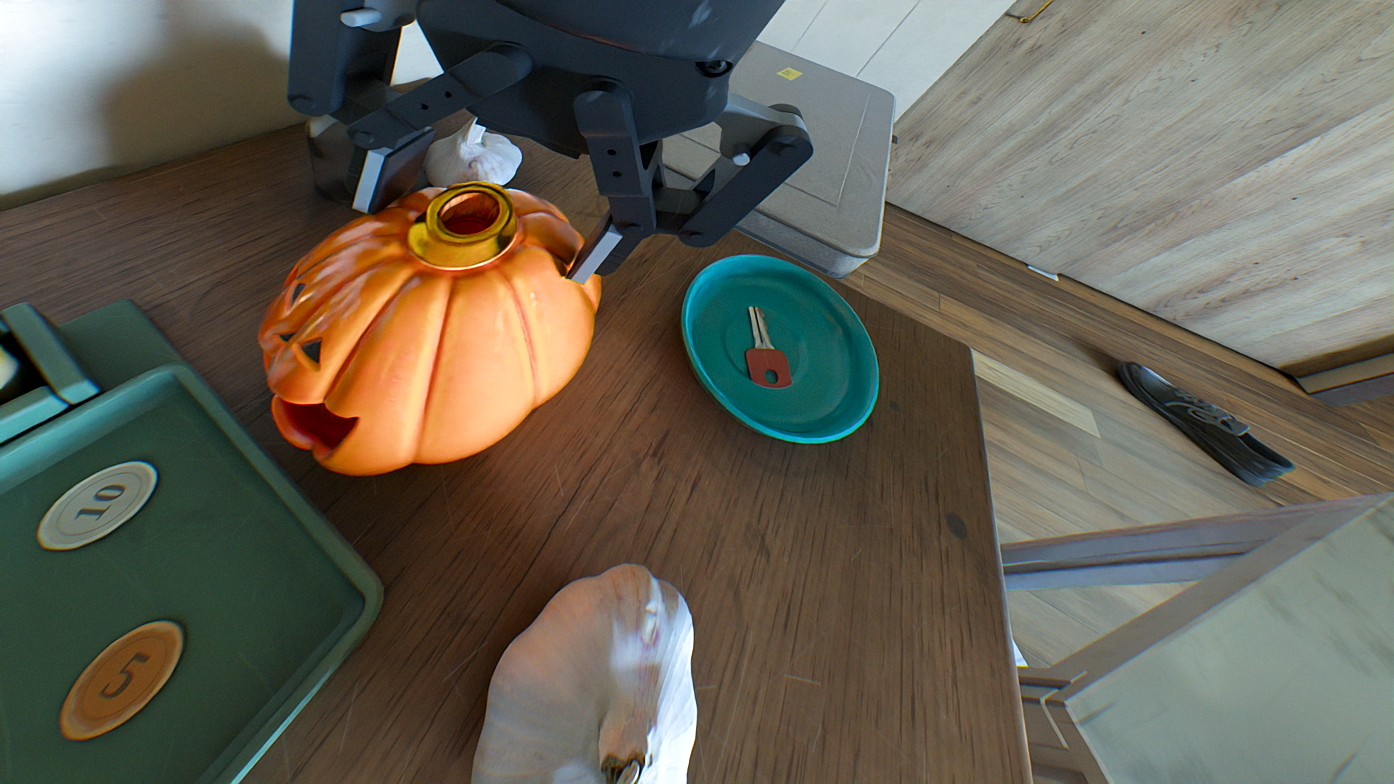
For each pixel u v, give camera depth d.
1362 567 0.306
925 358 0.261
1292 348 1.355
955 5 1.028
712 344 0.224
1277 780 0.206
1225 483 1.005
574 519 0.159
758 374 0.218
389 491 0.153
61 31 0.190
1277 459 1.017
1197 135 1.188
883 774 0.128
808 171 0.600
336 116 0.132
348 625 0.124
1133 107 1.219
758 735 0.128
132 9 0.205
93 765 0.099
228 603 0.122
